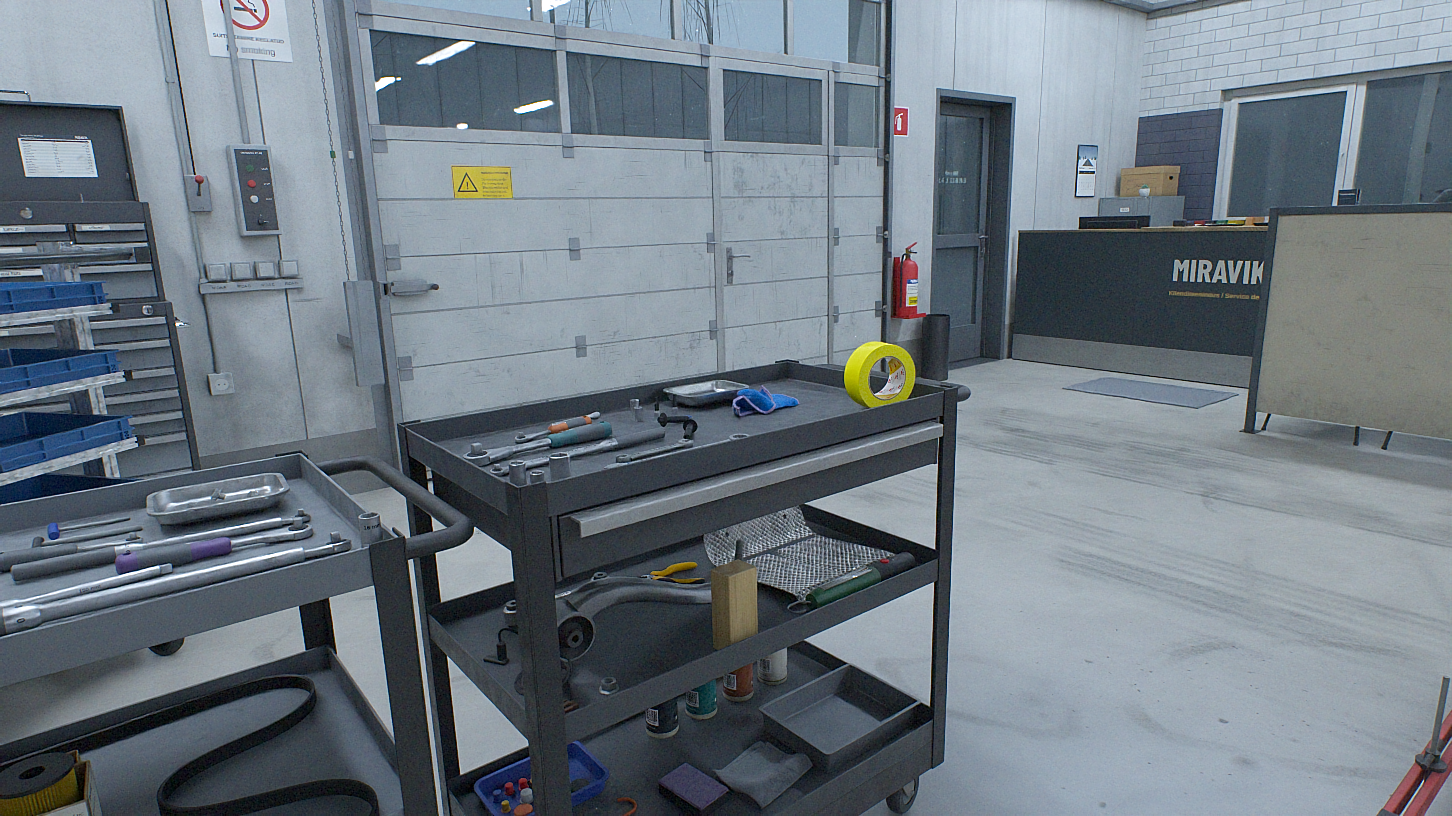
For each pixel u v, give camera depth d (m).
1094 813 1.713
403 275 3.847
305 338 3.682
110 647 0.756
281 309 3.605
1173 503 3.501
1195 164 7.482
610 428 1.383
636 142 4.489
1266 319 4.417
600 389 4.597
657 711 1.656
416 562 1.385
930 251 6.241
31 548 0.964
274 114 3.472
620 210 4.495
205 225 3.385
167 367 2.968
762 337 5.271
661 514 1.109
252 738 1.142
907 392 1.531
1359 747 1.898
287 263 3.545
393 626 0.914
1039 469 4.014
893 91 5.593
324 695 1.268
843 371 1.721
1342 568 2.832
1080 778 1.820
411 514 1.363
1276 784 1.784
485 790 1.509
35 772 0.902
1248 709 2.053
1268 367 4.446
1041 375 6.325
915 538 3.198
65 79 3.046
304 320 3.668
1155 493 3.630
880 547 1.718
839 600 1.405
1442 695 1.583
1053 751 1.913
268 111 3.457
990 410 5.245
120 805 1.035
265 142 3.470
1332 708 2.047
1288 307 4.328
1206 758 1.874
